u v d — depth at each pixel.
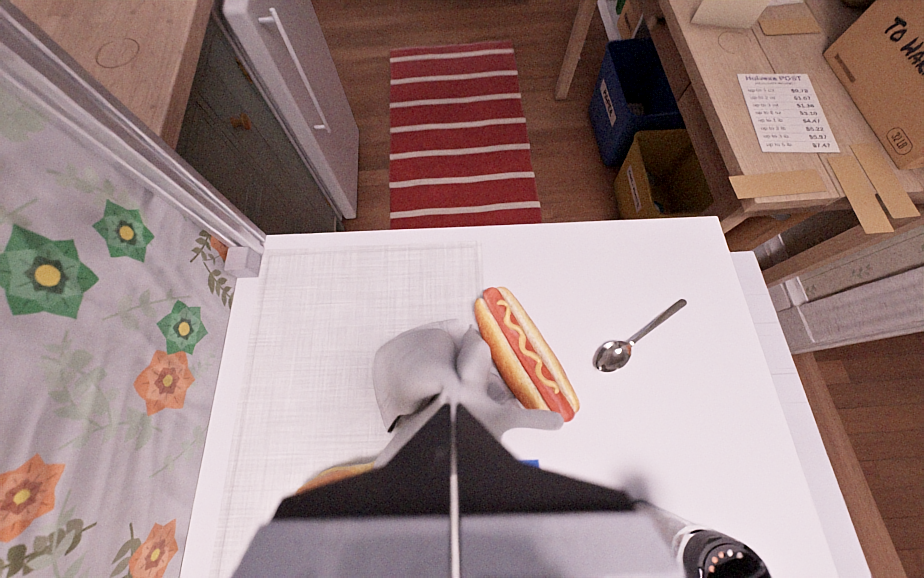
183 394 0.333
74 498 0.237
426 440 0.099
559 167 1.558
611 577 0.056
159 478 0.304
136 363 0.286
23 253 0.215
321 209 1.225
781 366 0.371
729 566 0.212
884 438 1.154
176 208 0.330
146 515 0.290
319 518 0.070
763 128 0.654
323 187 1.258
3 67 0.200
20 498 0.208
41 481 0.219
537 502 0.072
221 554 0.323
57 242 0.233
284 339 0.392
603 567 0.058
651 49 1.435
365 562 0.059
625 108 1.281
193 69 0.592
